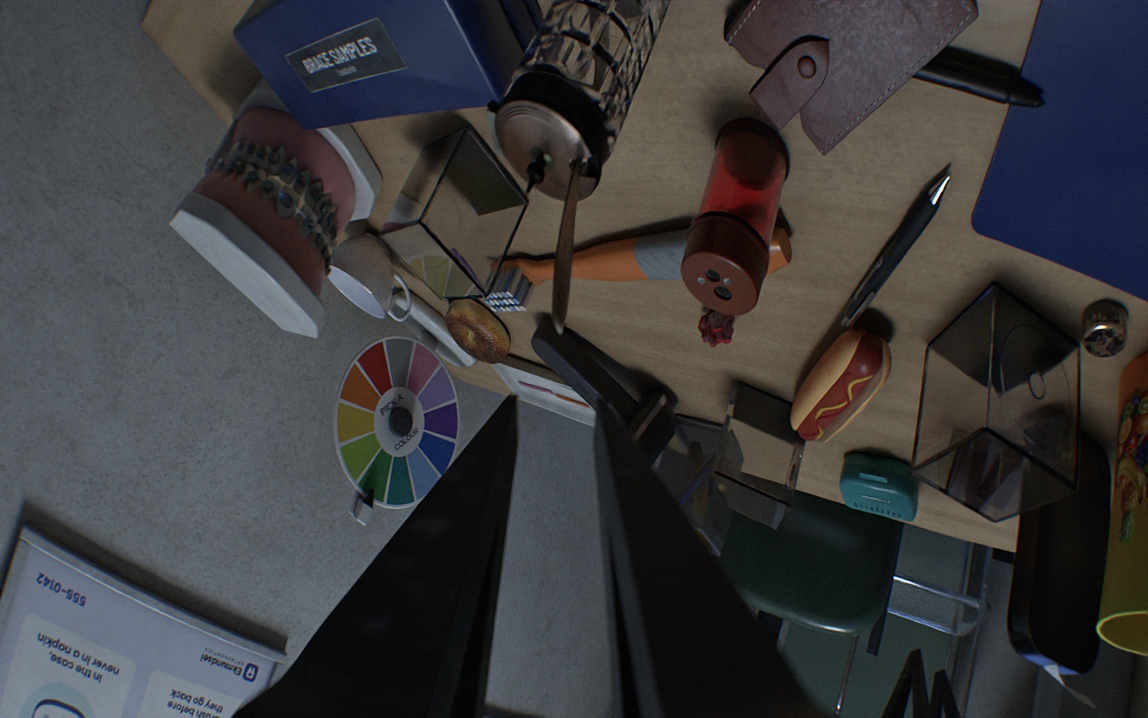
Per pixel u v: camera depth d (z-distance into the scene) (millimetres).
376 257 646
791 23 202
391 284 670
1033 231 215
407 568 71
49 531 485
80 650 515
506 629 1256
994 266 249
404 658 61
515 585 1264
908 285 300
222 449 681
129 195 536
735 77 260
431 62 269
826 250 319
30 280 448
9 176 411
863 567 869
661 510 81
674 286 439
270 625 764
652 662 62
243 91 525
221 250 451
